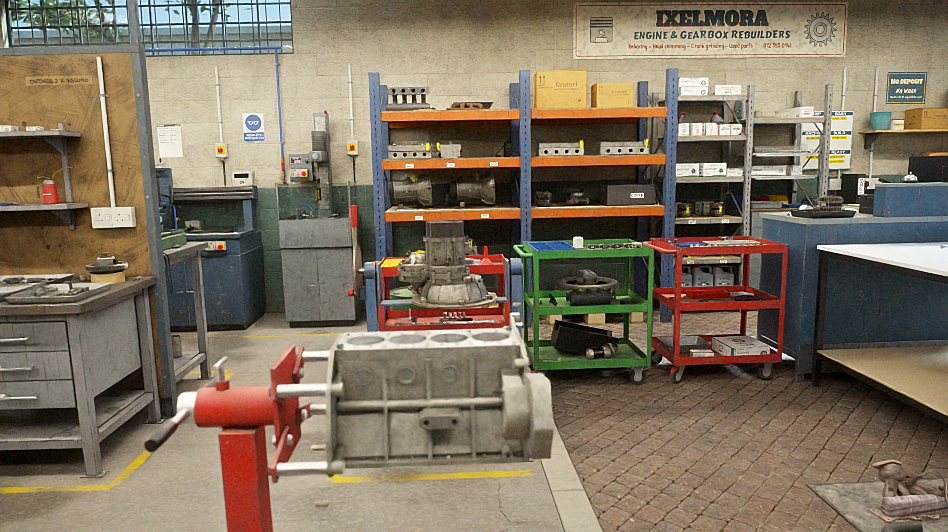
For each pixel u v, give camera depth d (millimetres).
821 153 5578
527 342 4284
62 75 3201
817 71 5969
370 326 3025
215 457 3004
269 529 1278
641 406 3540
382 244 5204
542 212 5226
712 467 2810
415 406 1164
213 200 5925
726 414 3396
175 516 2485
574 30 5810
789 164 6093
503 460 1154
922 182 3878
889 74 5995
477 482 2717
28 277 3299
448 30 5779
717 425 3256
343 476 2794
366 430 1167
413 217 5189
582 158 5172
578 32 5815
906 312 3814
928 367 3370
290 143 5877
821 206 3835
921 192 3704
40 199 3203
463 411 1179
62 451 3092
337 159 5914
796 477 2693
